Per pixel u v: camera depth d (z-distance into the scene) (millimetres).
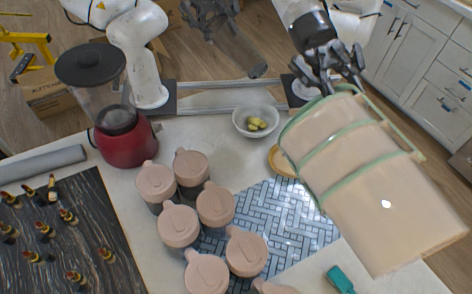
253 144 1013
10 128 2133
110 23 828
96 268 768
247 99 1134
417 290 765
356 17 871
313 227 852
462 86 1782
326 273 747
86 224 833
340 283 735
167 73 2517
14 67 2500
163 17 887
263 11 3098
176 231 686
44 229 768
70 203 867
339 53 550
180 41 2768
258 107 1062
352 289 728
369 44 2255
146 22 852
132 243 811
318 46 556
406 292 762
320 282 771
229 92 1152
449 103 1899
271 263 792
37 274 753
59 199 873
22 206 855
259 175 944
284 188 919
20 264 765
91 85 651
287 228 848
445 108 1945
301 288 761
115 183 912
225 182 926
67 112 2236
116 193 893
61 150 910
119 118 842
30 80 2128
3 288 733
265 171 953
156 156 972
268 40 2824
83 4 843
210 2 714
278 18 3035
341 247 824
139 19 840
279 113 1098
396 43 2048
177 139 1014
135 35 834
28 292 729
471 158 1867
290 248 816
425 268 798
